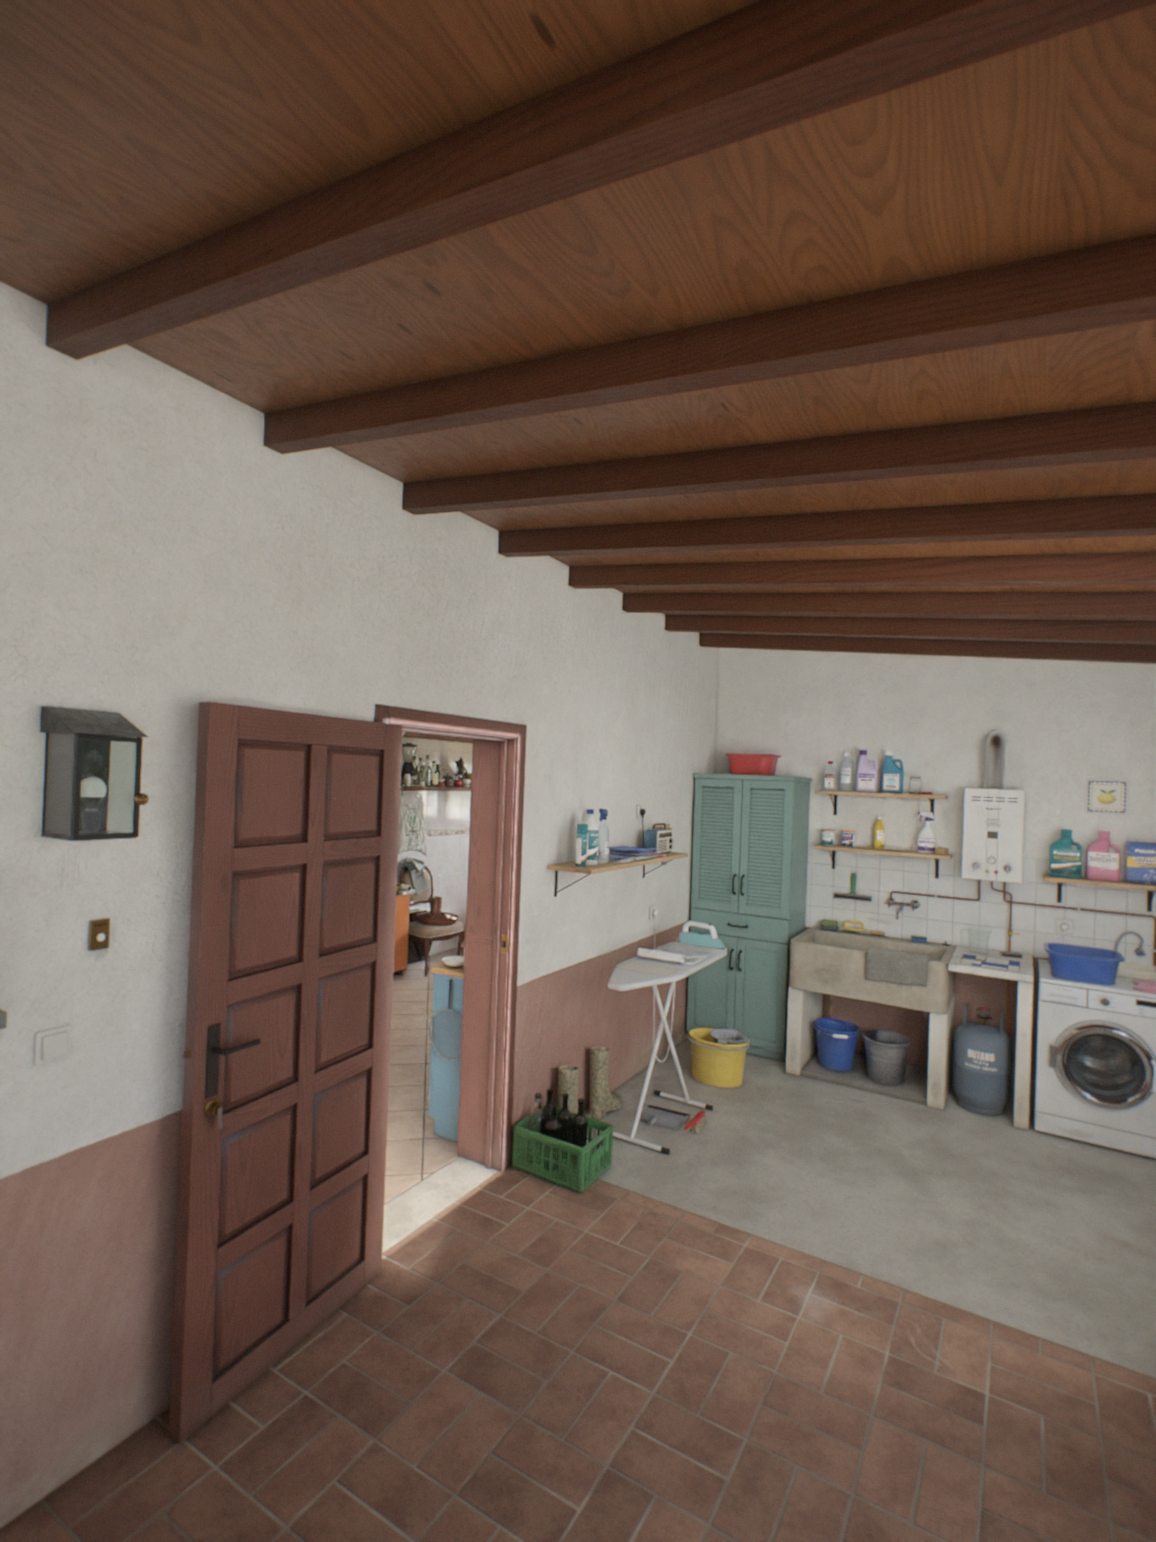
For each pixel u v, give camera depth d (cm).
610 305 152.4
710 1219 316.2
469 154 111.0
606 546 304.3
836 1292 272.5
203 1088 204.2
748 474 211.6
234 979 212.8
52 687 182.9
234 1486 190.8
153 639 203.6
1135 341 143.8
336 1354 235.1
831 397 179.2
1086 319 123.6
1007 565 282.1
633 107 96.6
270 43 101.4
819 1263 288.7
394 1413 214.2
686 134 96.2
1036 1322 260.8
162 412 204.0
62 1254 188.3
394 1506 187.1
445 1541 179.0
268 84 108.2
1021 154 104.8
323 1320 247.7
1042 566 276.2
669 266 138.0
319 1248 245.4
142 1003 203.8
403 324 169.2
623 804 444.4
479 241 137.4
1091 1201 340.2
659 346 160.5
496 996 349.5
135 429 198.0
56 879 184.8
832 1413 219.7
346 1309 254.8
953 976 466.9
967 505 236.0
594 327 161.2
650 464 227.8
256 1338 223.3
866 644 478.6
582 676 399.6
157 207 138.6
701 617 474.0
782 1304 265.1
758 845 507.0
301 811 233.0
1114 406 167.6
